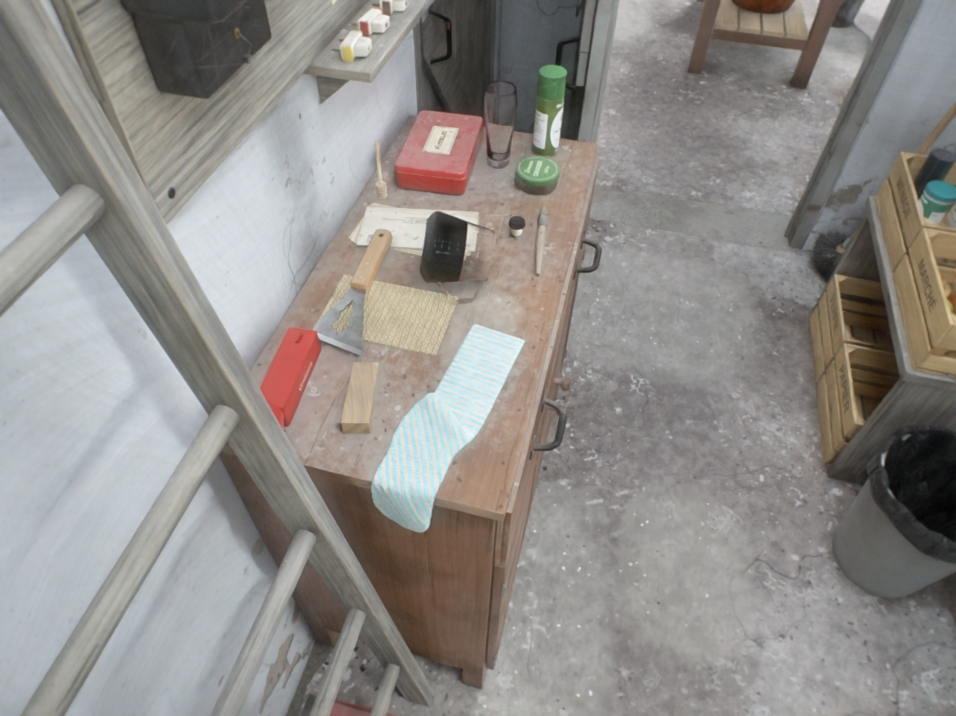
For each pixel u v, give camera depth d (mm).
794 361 2076
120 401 693
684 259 2383
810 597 1589
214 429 651
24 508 592
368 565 1070
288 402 872
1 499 564
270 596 801
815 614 1563
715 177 2712
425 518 848
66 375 610
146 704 860
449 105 1711
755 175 2726
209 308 589
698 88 3191
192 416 834
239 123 763
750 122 2996
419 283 1071
